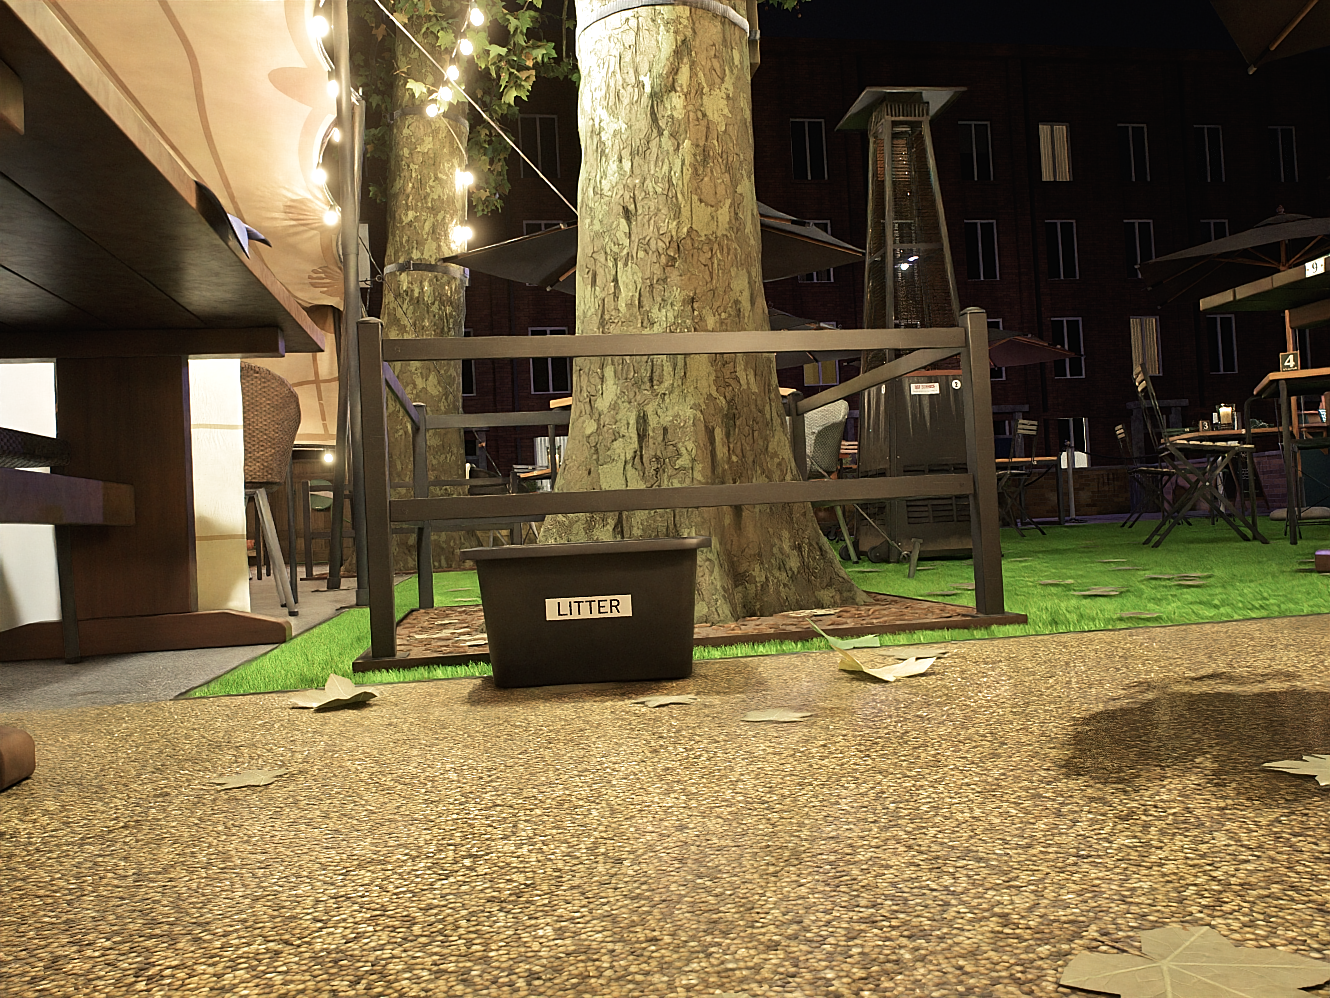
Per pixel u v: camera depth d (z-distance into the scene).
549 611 1.393
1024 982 0.459
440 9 6.583
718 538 2.110
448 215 6.602
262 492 3.086
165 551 2.186
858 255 6.514
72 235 1.529
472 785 0.872
